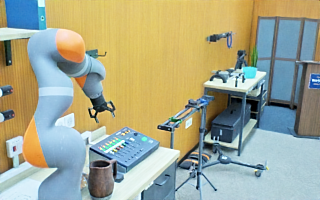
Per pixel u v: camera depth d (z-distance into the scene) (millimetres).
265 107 6425
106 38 2438
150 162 2130
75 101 2235
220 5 4618
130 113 2891
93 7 2261
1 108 1732
